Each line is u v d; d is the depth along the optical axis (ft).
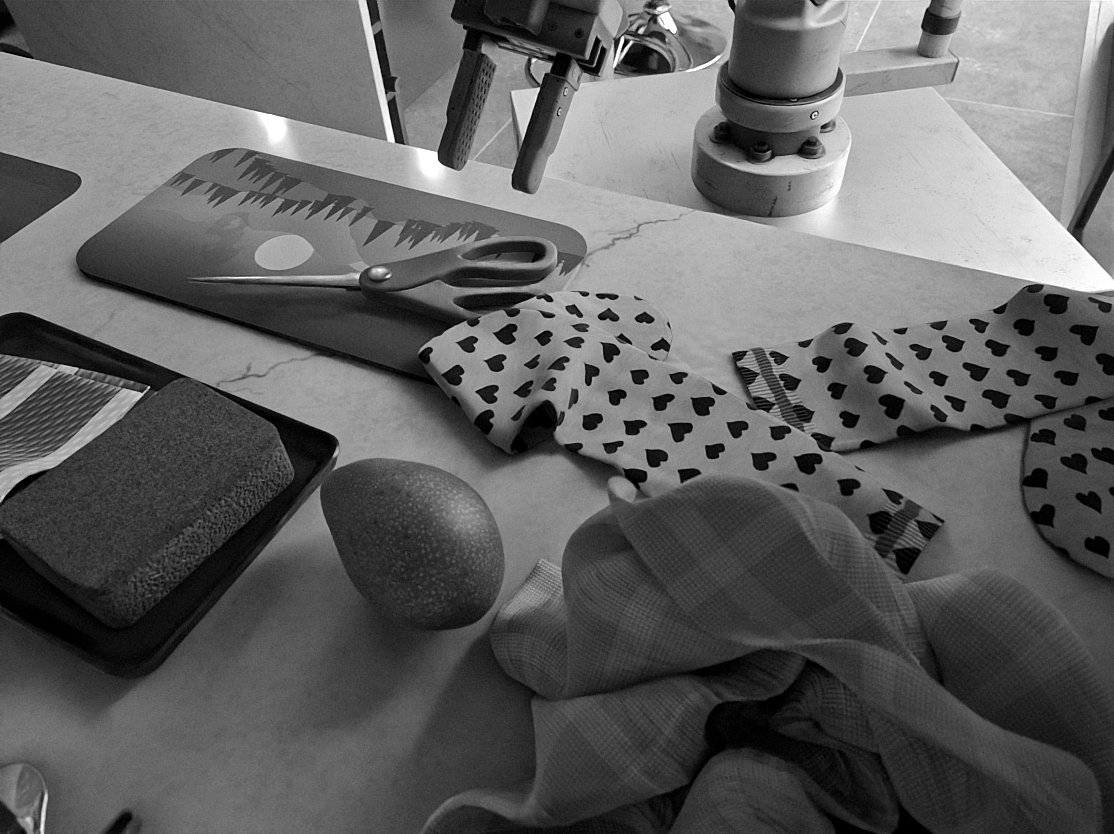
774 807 0.788
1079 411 1.329
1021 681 0.860
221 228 1.725
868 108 3.041
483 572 1.026
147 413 1.241
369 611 1.147
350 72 5.700
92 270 1.644
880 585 0.920
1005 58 8.398
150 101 2.109
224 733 1.043
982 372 1.395
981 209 2.617
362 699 1.065
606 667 0.911
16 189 2.064
